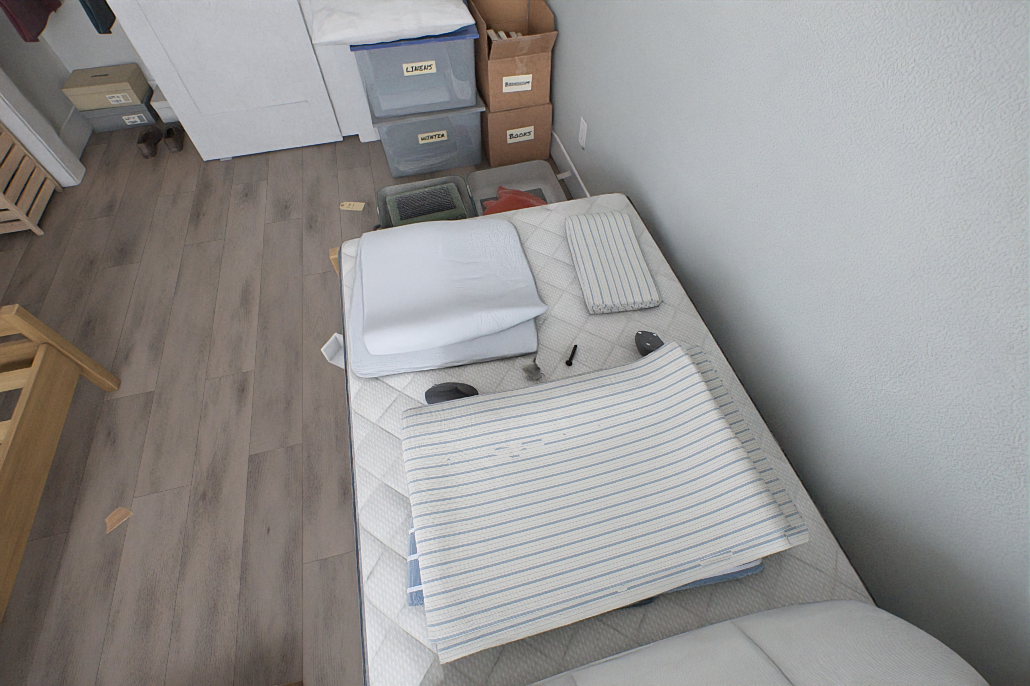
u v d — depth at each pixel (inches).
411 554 34.68
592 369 46.65
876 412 36.44
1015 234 25.50
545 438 36.90
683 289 53.57
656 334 47.89
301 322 77.83
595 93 75.07
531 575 32.10
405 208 83.38
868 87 31.70
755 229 45.43
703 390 36.53
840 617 28.90
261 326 77.44
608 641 33.77
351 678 50.52
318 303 80.11
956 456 31.12
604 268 52.03
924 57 28.02
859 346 36.69
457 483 34.27
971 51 25.71
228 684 50.32
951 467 31.60
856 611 29.62
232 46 87.85
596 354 47.65
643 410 38.04
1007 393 27.46
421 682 32.54
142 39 83.53
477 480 34.72
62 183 97.90
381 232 55.68
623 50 63.31
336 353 73.51
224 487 62.36
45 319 78.68
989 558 30.42
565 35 82.27
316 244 88.23
